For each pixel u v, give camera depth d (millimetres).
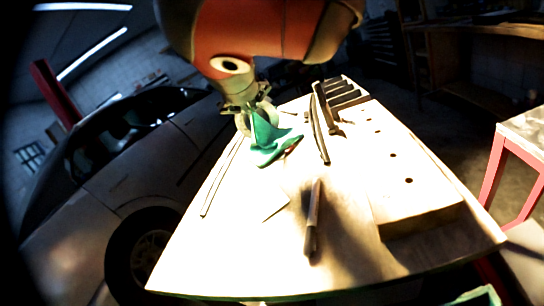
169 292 225
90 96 3746
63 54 2285
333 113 467
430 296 252
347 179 284
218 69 200
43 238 494
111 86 3955
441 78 1710
